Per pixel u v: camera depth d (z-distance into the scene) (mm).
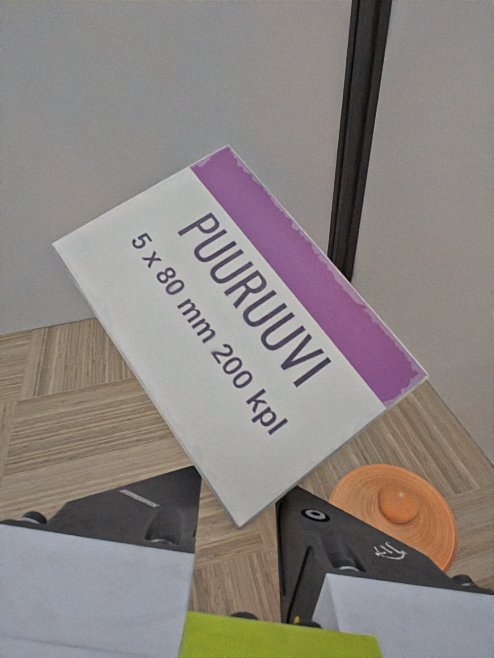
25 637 62
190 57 418
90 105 422
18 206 466
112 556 78
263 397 128
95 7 375
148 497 110
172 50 410
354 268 601
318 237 591
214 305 137
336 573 87
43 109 414
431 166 397
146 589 73
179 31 402
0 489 393
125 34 393
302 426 125
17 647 59
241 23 410
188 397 127
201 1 391
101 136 443
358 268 589
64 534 83
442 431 422
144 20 390
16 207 466
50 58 390
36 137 428
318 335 135
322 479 389
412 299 472
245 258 143
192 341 133
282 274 141
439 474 387
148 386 128
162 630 67
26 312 552
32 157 439
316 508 125
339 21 429
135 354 131
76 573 73
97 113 428
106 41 393
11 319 553
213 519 364
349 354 133
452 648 73
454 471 389
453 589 88
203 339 133
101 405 466
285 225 147
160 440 428
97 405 466
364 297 588
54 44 384
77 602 68
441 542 258
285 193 537
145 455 416
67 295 551
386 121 454
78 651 60
